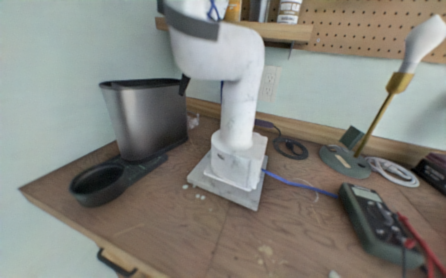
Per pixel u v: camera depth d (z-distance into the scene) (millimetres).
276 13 450
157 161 394
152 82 391
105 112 428
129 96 305
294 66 511
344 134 494
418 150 480
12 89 269
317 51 456
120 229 248
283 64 519
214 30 190
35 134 306
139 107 327
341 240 267
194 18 168
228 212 293
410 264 230
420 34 308
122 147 349
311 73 503
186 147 469
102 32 383
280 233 267
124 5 420
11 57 261
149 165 378
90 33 360
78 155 386
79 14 334
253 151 317
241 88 263
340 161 443
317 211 314
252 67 248
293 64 509
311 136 576
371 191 329
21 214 310
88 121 392
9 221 296
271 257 234
